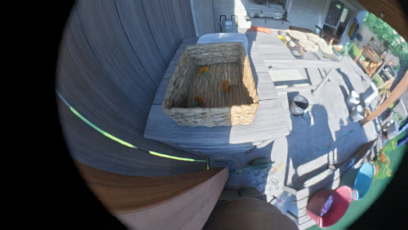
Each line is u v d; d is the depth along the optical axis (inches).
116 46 6.94
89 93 3.41
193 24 37.40
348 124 50.46
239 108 8.81
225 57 18.27
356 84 77.79
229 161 43.79
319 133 50.39
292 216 17.50
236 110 8.96
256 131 11.56
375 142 22.84
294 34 53.66
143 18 10.92
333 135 47.76
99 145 3.21
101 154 2.98
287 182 34.81
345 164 22.29
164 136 10.48
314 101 66.02
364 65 94.47
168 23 19.12
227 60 18.69
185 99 13.83
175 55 21.52
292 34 54.46
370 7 42.26
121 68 8.18
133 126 9.32
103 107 5.10
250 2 189.91
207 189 9.09
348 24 93.29
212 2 81.43
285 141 49.75
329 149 42.41
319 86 61.68
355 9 68.41
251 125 12.05
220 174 20.23
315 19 95.15
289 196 29.24
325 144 45.08
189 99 13.92
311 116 58.55
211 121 10.57
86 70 3.02
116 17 5.72
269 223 6.57
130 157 6.95
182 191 4.62
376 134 35.47
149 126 11.00
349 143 40.97
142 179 4.27
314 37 54.12
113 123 6.11
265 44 48.79
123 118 7.87
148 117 11.83
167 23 18.69
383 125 33.42
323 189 18.41
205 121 10.23
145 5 10.41
